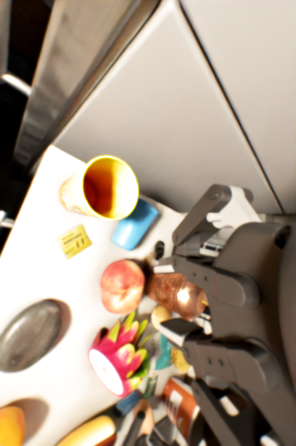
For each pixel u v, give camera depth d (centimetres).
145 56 16.7
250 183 35.5
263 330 6.4
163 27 14.2
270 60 14.6
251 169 30.7
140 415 31.0
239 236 7.6
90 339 31.4
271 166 28.5
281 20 12.2
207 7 12.5
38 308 23.7
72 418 29.2
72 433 28.0
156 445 28.8
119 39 16.6
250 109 19.5
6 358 20.9
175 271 13.0
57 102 25.7
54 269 27.1
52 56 18.9
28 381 24.8
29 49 88.2
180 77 17.8
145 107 22.7
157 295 37.2
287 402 5.6
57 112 27.9
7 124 87.6
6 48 23.1
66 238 27.9
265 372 5.6
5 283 22.9
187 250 12.1
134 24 15.2
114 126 28.0
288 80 15.8
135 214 32.1
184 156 31.6
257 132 22.4
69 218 28.7
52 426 27.0
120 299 27.6
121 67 18.3
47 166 26.3
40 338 23.3
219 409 8.3
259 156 26.8
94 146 35.8
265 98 17.9
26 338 22.3
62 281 27.9
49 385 26.7
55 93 24.0
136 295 29.4
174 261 12.1
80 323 30.0
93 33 15.8
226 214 9.1
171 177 41.6
